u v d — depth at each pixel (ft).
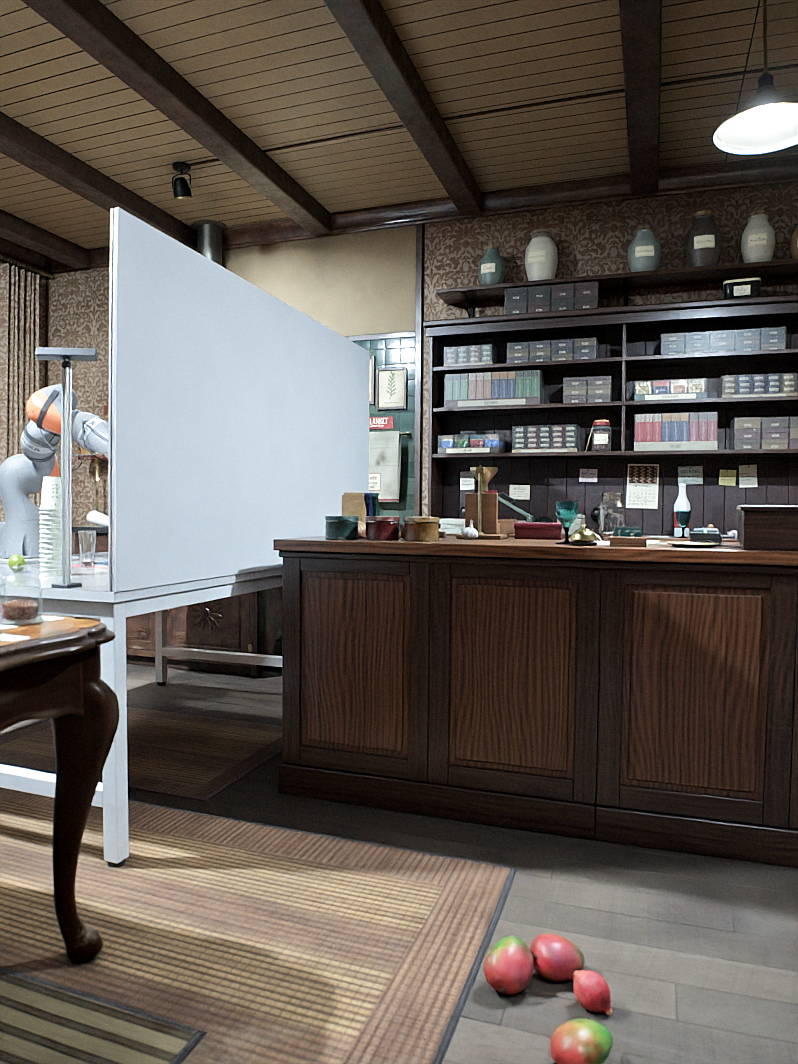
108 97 10.748
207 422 7.755
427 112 10.585
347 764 8.230
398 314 14.970
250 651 14.281
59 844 5.065
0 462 16.479
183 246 7.273
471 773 7.750
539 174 13.258
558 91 10.555
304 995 4.863
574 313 12.822
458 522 13.231
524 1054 4.345
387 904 6.048
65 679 4.849
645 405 12.737
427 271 14.744
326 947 5.425
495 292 13.749
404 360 14.934
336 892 6.234
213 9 8.802
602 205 13.573
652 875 6.577
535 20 8.973
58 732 4.997
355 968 5.171
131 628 15.238
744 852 6.822
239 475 8.391
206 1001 4.779
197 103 10.588
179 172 13.273
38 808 7.862
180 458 7.315
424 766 7.922
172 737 10.458
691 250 12.503
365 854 6.947
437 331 13.731
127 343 6.521
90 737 5.046
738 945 5.465
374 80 10.341
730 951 5.389
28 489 9.913
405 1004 4.784
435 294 14.700
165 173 13.305
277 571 9.346
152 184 13.762
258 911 5.911
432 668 7.865
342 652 8.224
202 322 7.623
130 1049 4.294
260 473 8.849
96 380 17.581
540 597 7.471
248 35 9.317
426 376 14.806
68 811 5.061
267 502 9.027
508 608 7.584
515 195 13.924
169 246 7.058
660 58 9.085
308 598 8.349
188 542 7.472
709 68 9.876
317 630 8.321
